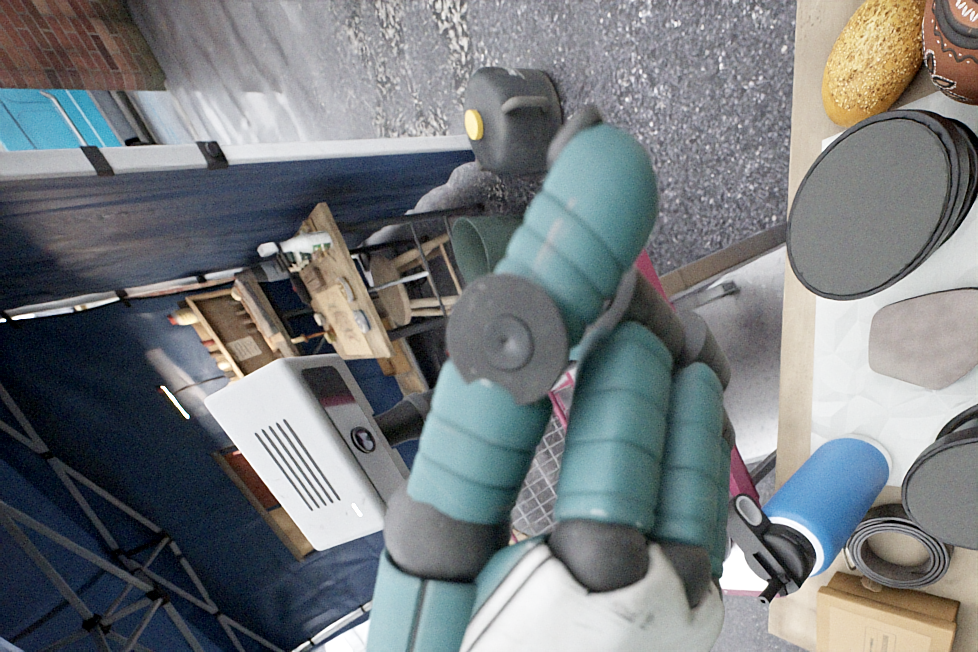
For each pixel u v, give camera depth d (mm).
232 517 2753
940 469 349
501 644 63
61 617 1996
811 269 339
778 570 396
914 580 500
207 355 2461
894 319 395
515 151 1258
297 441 321
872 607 534
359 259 2849
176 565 2614
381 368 2850
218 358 2430
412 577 66
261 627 3047
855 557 536
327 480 335
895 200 283
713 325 1166
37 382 2067
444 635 67
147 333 2267
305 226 1475
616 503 61
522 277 51
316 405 312
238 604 2907
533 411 60
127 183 1046
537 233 51
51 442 2145
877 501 516
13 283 1604
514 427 60
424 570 67
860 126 278
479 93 1192
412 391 2961
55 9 3344
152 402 2364
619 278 56
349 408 341
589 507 62
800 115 379
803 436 540
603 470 62
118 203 1146
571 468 65
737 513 395
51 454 2140
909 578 508
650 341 68
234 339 2454
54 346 2068
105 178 995
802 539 387
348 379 352
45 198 1006
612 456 62
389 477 364
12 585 1863
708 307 1148
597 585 61
